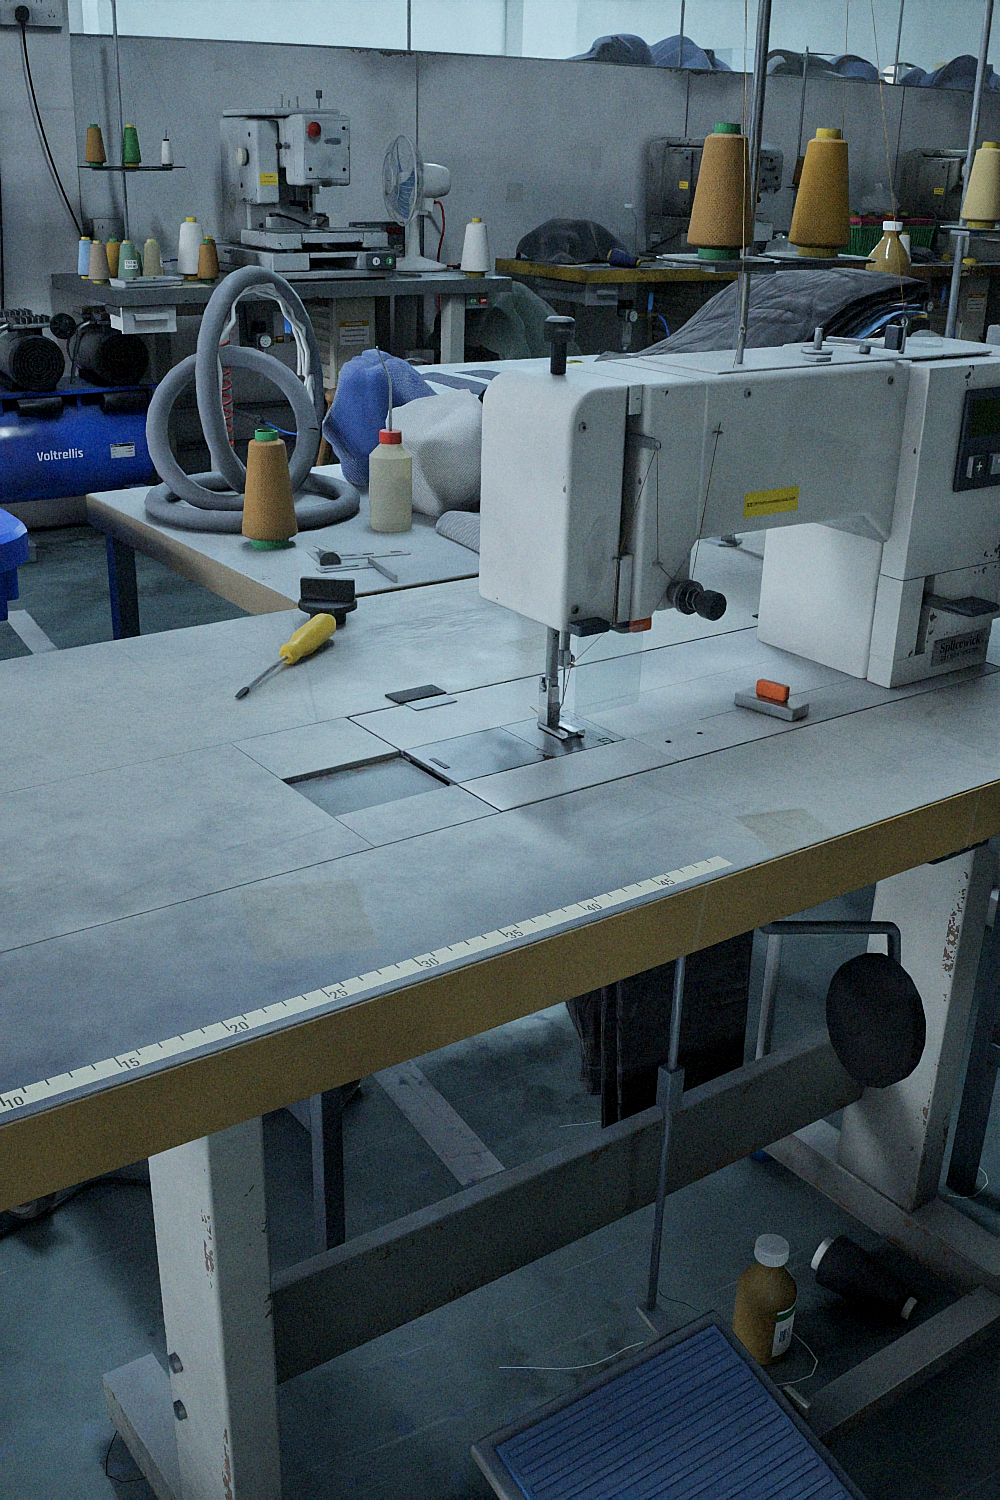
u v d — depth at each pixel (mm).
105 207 4442
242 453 4957
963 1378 1440
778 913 824
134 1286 1534
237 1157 974
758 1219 1657
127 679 1048
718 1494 1205
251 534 1418
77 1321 1485
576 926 733
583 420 846
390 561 1396
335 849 805
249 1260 1011
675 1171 1420
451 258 5117
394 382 1633
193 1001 659
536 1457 1202
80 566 4114
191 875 772
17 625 3605
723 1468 1223
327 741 949
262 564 1377
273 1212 1650
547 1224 1330
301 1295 1174
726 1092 1426
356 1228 1629
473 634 1162
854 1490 1235
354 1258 1197
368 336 4448
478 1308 1519
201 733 956
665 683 1066
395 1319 1250
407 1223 1236
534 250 5066
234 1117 640
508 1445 1206
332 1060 663
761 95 1291
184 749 931
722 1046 1547
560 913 743
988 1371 1449
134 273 3960
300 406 1511
